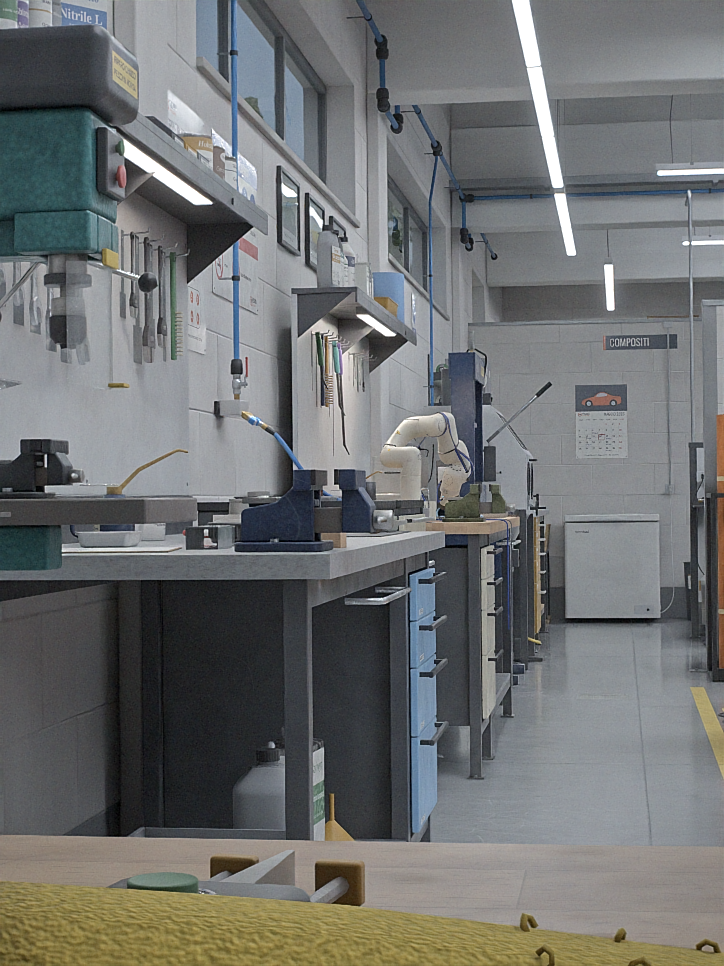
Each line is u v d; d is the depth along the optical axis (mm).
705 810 5709
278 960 164
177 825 4337
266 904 173
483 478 10316
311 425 6781
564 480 14904
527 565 11282
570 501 14896
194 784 4332
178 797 4337
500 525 6962
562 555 14902
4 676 3652
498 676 8064
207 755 4328
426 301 11830
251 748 4313
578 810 5739
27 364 3528
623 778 6382
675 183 13332
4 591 3252
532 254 17060
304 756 2897
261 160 6361
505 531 7982
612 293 17470
